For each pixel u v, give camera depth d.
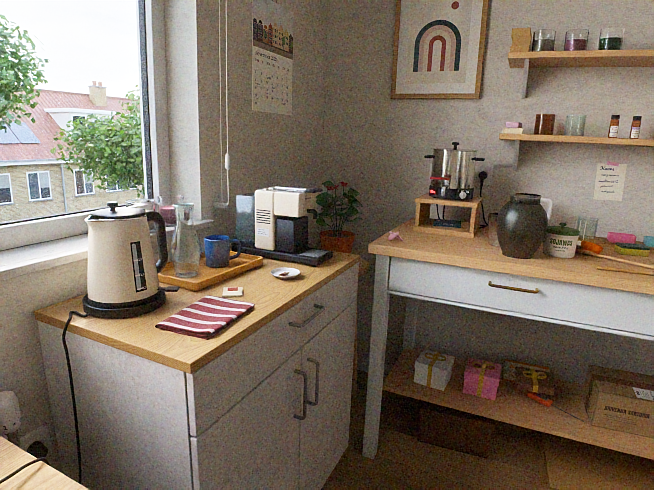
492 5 1.745
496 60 1.783
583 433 1.518
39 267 0.913
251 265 1.278
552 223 1.820
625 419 1.510
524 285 1.324
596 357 1.848
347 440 1.656
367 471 1.640
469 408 1.663
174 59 1.345
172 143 1.418
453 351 2.130
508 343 2.004
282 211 1.333
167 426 0.809
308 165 2.085
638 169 1.643
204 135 1.388
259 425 0.997
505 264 1.306
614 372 1.660
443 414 1.743
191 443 0.793
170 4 1.310
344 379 1.520
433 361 1.820
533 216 1.295
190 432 0.788
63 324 0.885
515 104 1.788
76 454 0.985
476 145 1.889
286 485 1.183
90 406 0.913
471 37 1.788
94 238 0.888
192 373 0.754
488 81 1.814
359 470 1.645
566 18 1.642
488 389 1.719
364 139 2.106
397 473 1.634
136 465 0.884
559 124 1.732
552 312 1.304
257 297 1.061
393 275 1.507
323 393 1.349
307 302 1.149
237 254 1.317
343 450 1.626
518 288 1.301
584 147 1.709
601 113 1.659
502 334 2.008
